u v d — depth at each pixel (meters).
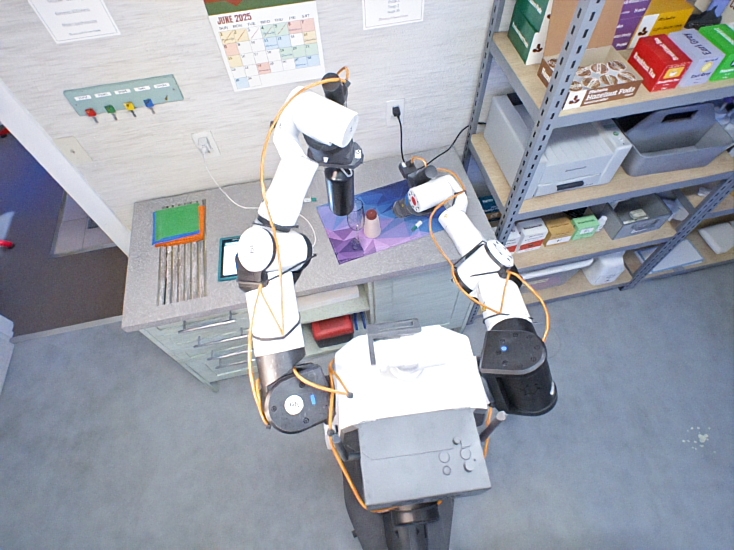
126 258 2.628
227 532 1.849
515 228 1.854
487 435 0.774
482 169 1.677
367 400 0.743
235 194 1.685
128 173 1.582
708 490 1.880
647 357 2.204
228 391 2.173
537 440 2.008
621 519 1.832
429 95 1.586
